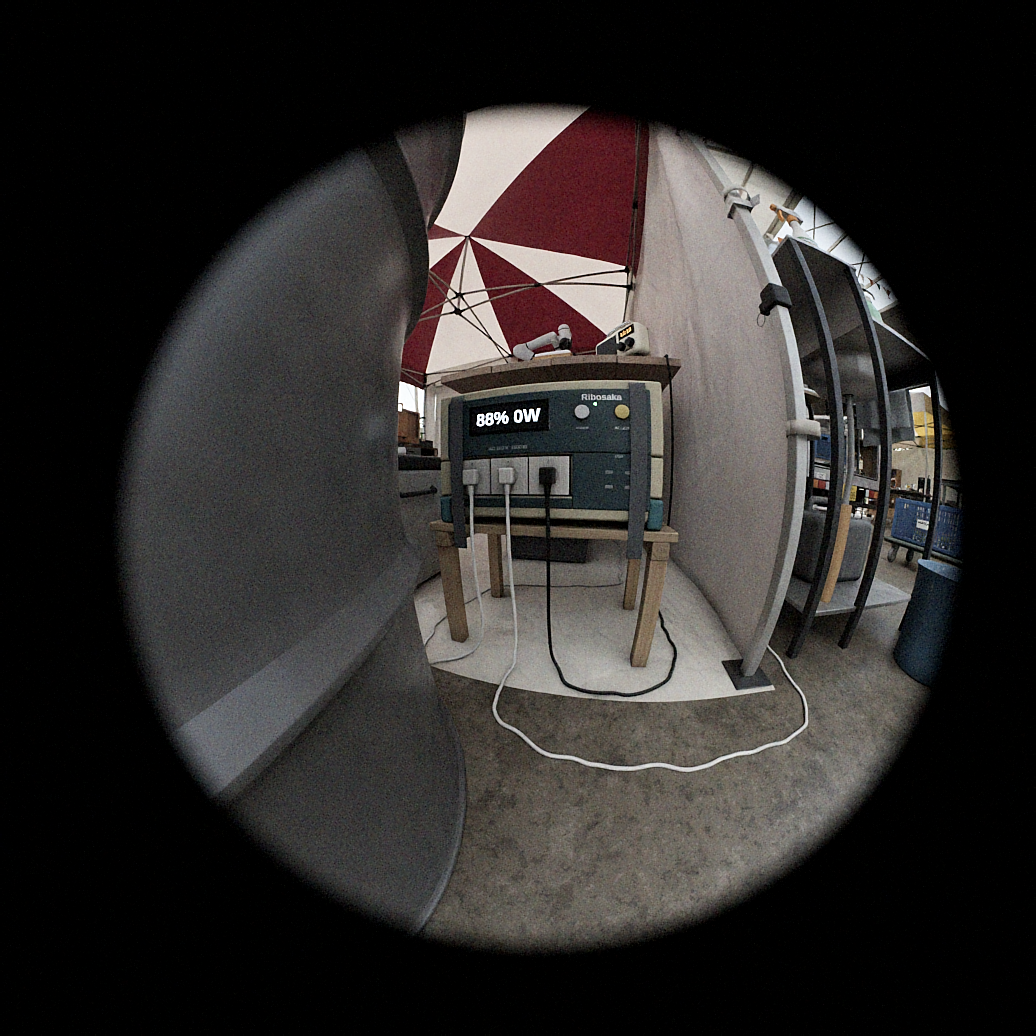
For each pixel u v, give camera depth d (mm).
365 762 75
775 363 269
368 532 119
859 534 339
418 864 68
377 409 123
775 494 336
